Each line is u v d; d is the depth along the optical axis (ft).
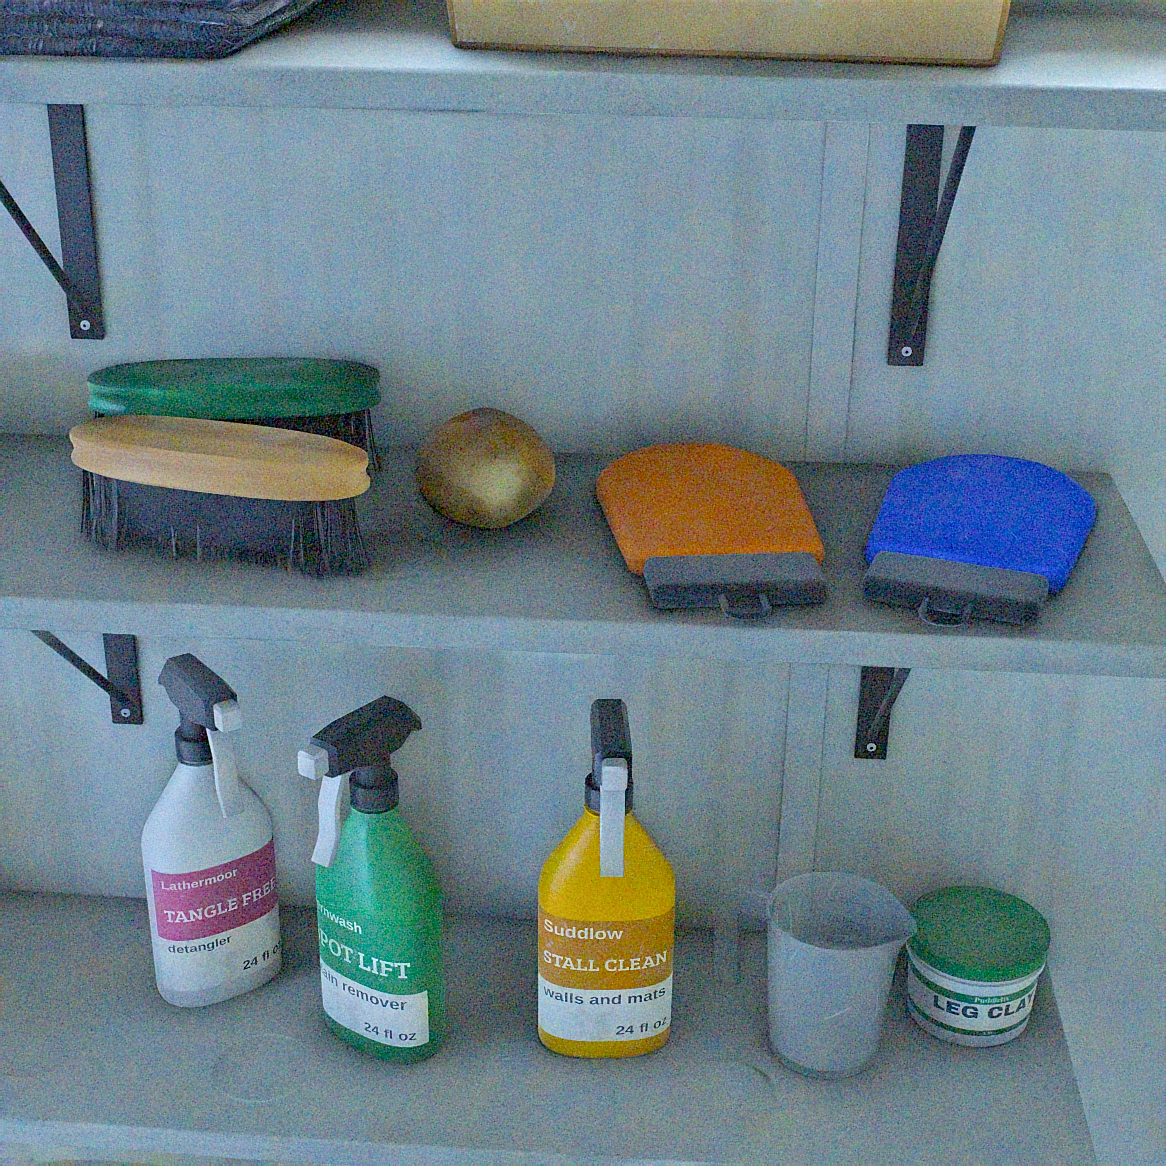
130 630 3.562
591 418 4.253
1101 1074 4.939
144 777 4.755
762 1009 4.512
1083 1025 4.875
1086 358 4.108
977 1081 4.276
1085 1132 4.121
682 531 3.695
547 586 3.624
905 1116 4.167
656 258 4.084
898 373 4.155
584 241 4.079
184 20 3.131
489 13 3.210
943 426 4.200
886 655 3.469
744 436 4.245
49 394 4.324
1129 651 3.429
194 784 4.292
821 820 4.663
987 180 3.958
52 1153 5.330
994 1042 4.382
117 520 3.734
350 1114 4.154
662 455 4.073
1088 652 3.436
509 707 4.590
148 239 4.148
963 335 4.107
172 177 4.084
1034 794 4.588
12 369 4.304
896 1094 4.234
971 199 3.978
